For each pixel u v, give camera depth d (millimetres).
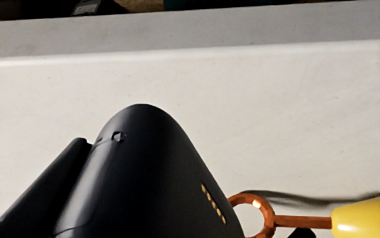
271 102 144
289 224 175
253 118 151
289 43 126
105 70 136
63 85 143
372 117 147
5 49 141
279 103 144
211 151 169
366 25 129
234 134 159
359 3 138
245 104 145
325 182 182
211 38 133
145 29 141
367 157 165
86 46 137
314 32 129
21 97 149
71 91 145
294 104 144
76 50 136
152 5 810
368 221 163
